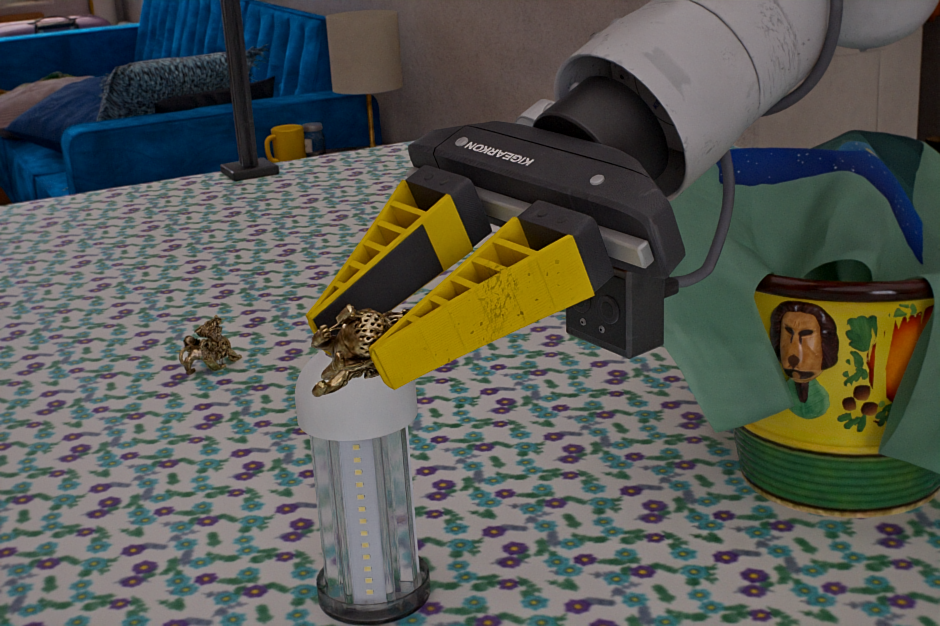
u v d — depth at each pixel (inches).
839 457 28.85
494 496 31.62
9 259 53.95
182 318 45.55
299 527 30.72
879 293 26.48
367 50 128.15
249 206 59.98
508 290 19.14
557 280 19.31
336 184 63.06
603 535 29.52
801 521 29.60
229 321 44.95
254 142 65.62
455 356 19.38
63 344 43.73
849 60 108.99
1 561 30.02
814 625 25.69
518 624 26.33
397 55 130.56
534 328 42.52
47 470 34.49
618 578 27.76
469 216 21.51
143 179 133.12
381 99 145.02
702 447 33.49
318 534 30.35
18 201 181.07
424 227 20.98
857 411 28.25
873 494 29.25
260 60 146.33
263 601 27.72
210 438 35.82
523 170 20.69
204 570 29.09
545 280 19.24
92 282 50.21
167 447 35.42
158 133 132.60
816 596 26.66
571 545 29.19
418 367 19.24
